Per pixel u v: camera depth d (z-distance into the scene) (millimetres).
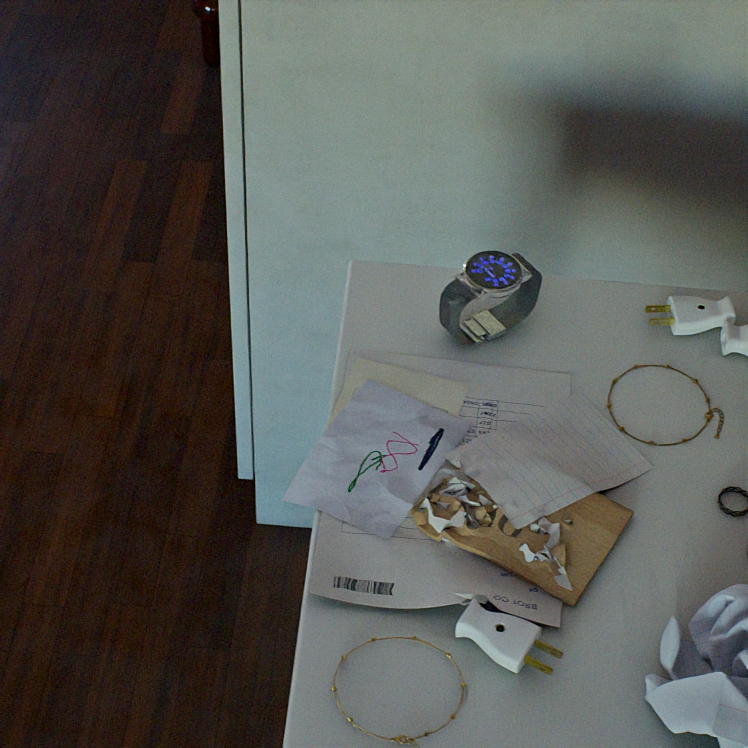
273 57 1353
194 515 1855
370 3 1304
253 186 1464
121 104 2423
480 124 1390
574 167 1417
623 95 1353
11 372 2008
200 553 1815
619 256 1493
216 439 1941
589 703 842
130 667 1701
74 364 2022
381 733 825
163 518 1850
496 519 918
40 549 1809
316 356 1629
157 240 2199
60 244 2186
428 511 924
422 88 1365
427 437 973
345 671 851
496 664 858
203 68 2499
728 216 1445
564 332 1046
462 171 1431
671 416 996
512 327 1047
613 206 1447
